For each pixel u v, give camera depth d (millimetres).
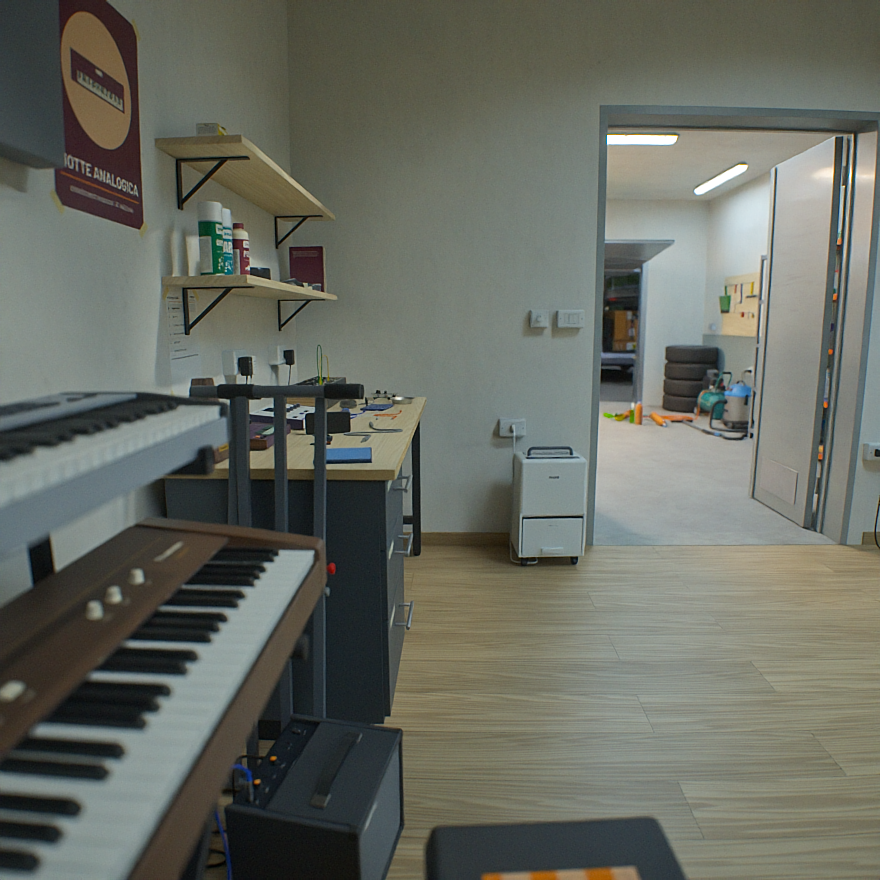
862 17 2678
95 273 1330
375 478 1496
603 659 2077
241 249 1844
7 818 435
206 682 644
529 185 2876
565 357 3008
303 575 967
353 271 2976
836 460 3151
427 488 3148
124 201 1441
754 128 2946
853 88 2735
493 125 2835
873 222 2836
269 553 1007
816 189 3207
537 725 1731
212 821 764
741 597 2530
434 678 1975
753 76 2748
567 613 2419
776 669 1984
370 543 1547
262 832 1073
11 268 1064
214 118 1975
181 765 526
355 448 1683
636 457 5251
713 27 2718
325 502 1486
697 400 7597
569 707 1813
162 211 1637
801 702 1799
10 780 489
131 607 765
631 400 9173
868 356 2946
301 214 2627
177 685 637
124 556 912
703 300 8373
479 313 2988
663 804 1421
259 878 1095
